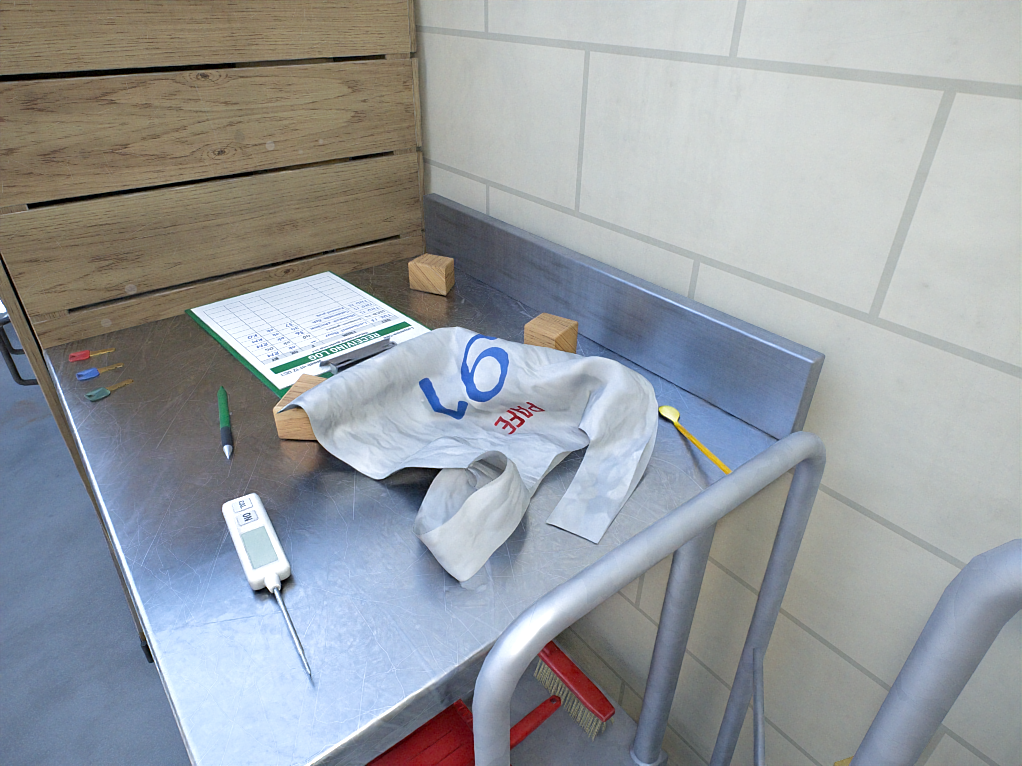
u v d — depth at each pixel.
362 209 1.069
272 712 0.415
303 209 1.006
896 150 0.546
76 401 0.716
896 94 0.533
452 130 1.039
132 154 0.834
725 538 0.853
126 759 1.241
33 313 0.839
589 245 0.876
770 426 0.673
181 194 0.889
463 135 1.020
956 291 0.545
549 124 0.862
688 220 0.736
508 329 0.878
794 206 0.632
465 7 0.918
